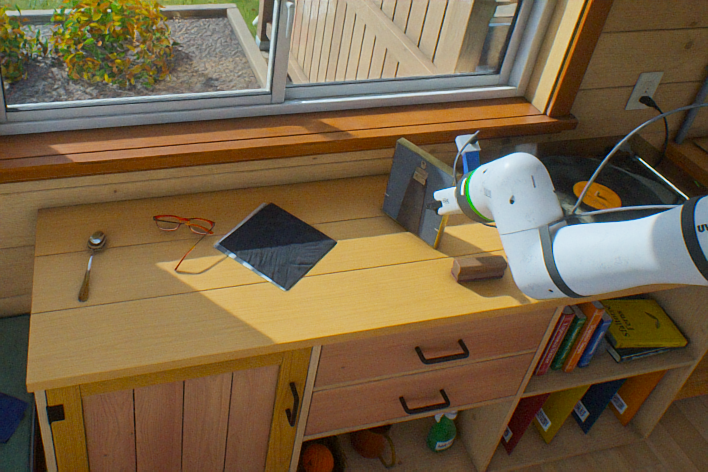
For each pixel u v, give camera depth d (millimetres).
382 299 1289
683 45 1647
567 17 1553
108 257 1339
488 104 1684
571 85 1605
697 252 782
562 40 1574
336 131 1532
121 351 1149
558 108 1637
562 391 1738
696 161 1745
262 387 1281
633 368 1605
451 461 1725
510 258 1027
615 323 1667
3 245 1486
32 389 1094
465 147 1223
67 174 1372
